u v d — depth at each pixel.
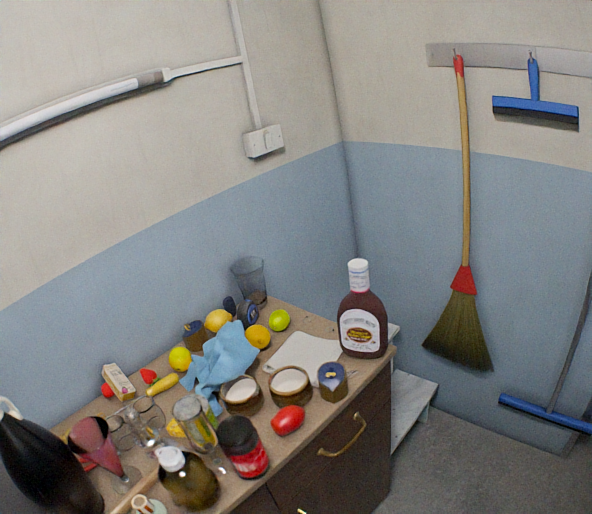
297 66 1.130
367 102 1.216
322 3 1.108
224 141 1.021
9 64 0.557
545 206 0.950
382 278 1.563
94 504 0.566
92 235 0.820
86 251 0.817
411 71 1.047
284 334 1.024
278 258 1.278
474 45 0.861
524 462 1.289
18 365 0.728
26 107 0.622
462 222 1.187
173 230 0.979
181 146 0.933
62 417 0.832
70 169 0.741
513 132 0.921
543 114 0.795
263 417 0.788
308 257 1.382
